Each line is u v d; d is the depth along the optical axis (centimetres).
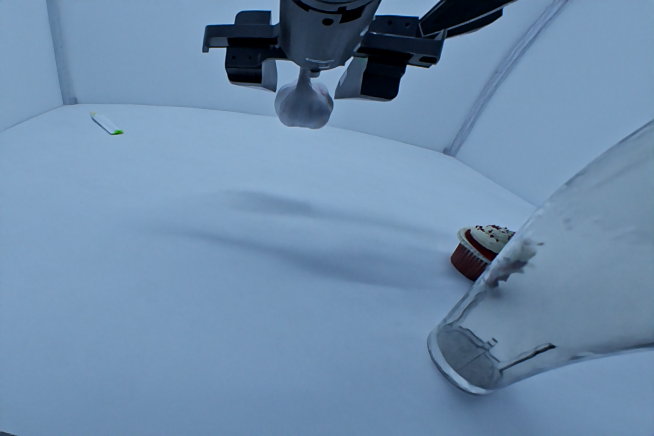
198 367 15.0
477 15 14.1
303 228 26.8
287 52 15.2
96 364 14.6
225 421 12.9
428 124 65.3
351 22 10.6
